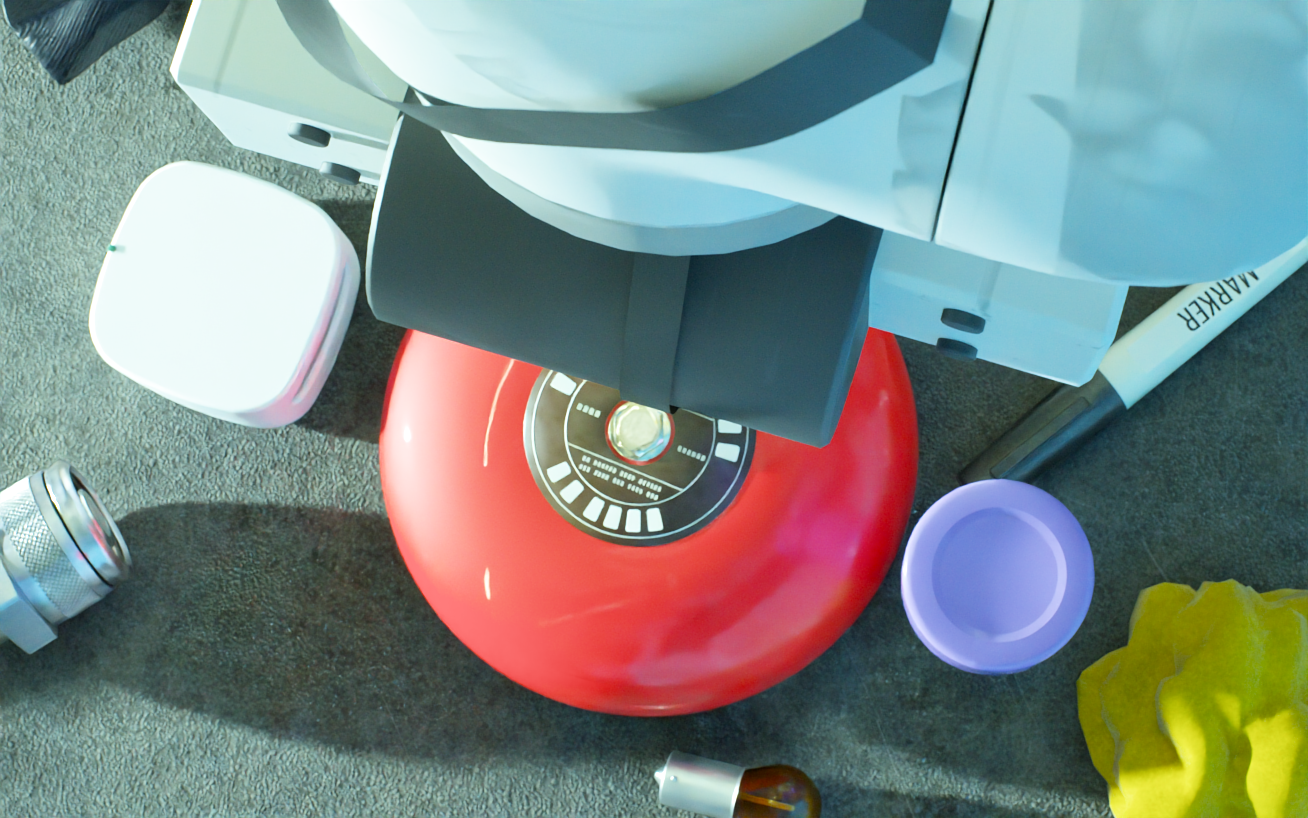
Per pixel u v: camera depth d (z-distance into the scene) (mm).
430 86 324
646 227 366
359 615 864
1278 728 812
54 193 886
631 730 855
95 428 876
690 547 805
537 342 412
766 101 294
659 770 844
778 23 292
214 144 885
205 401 829
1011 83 294
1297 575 851
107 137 887
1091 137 296
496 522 810
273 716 861
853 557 813
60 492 835
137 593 868
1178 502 856
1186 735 814
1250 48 291
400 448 824
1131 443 859
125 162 886
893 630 855
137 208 838
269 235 834
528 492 809
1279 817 811
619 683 813
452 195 402
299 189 882
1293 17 291
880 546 819
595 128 311
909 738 851
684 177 333
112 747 863
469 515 812
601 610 806
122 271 835
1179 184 299
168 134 886
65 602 839
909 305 412
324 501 869
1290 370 859
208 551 869
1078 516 857
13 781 863
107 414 876
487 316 411
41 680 866
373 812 856
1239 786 814
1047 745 848
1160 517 855
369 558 866
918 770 850
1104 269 315
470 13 297
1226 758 816
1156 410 860
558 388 813
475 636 822
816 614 813
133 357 832
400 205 404
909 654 854
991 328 411
